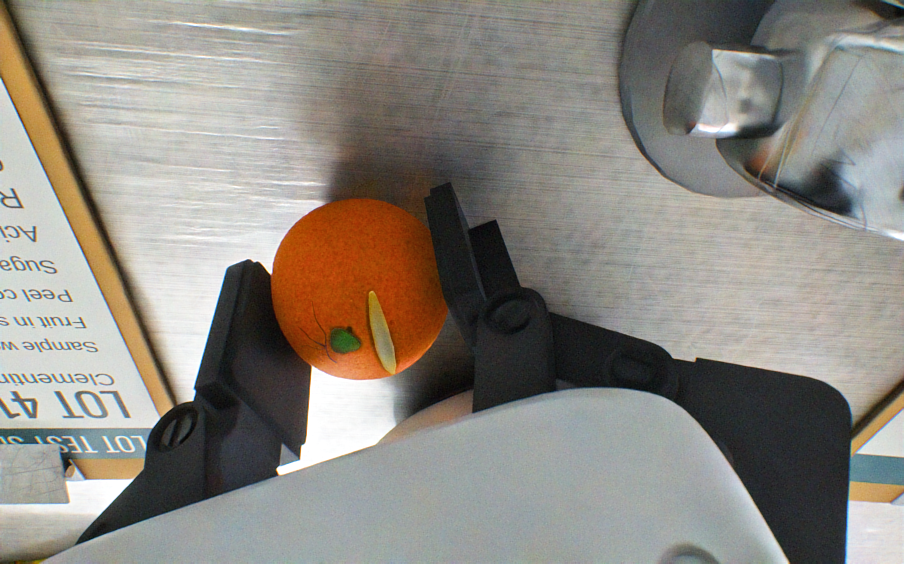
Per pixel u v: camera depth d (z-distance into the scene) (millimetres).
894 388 195
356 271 113
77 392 181
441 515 57
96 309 159
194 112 127
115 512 100
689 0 109
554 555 51
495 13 115
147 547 67
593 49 120
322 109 127
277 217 145
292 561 59
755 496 68
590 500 54
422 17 115
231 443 105
